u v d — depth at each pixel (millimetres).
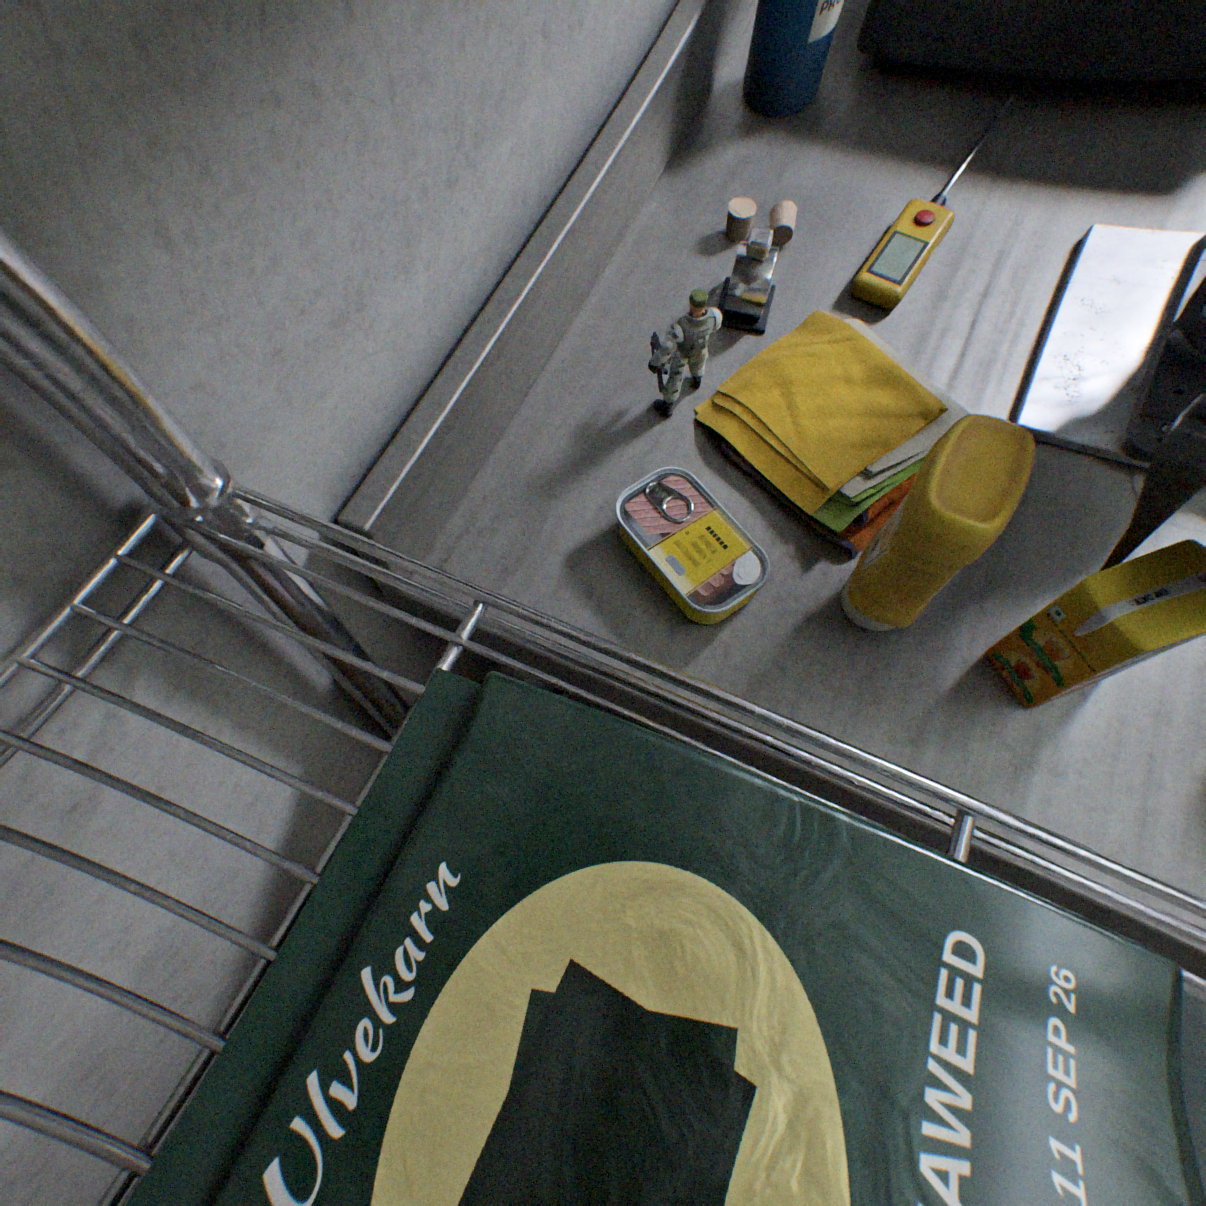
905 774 250
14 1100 221
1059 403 535
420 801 235
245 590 391
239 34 284
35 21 237
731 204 604
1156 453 310
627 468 529
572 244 530
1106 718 453
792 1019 202
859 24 717
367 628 532
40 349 220
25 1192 467
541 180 519
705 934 210
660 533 476
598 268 594
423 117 383
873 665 467
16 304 211
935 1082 197
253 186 304
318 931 220
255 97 295
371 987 206
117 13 252
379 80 348
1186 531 503
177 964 485
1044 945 210
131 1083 504
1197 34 624
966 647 471
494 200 471
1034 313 582
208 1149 202
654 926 211
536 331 528
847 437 503
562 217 518
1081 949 209
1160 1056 202
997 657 459
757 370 537
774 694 459
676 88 608
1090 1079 199
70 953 392
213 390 321
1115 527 505
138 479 274
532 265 500
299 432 381
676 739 256
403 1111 195
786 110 671
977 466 354
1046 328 572
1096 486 519
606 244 591
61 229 251
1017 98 672
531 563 498
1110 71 643
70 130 247
